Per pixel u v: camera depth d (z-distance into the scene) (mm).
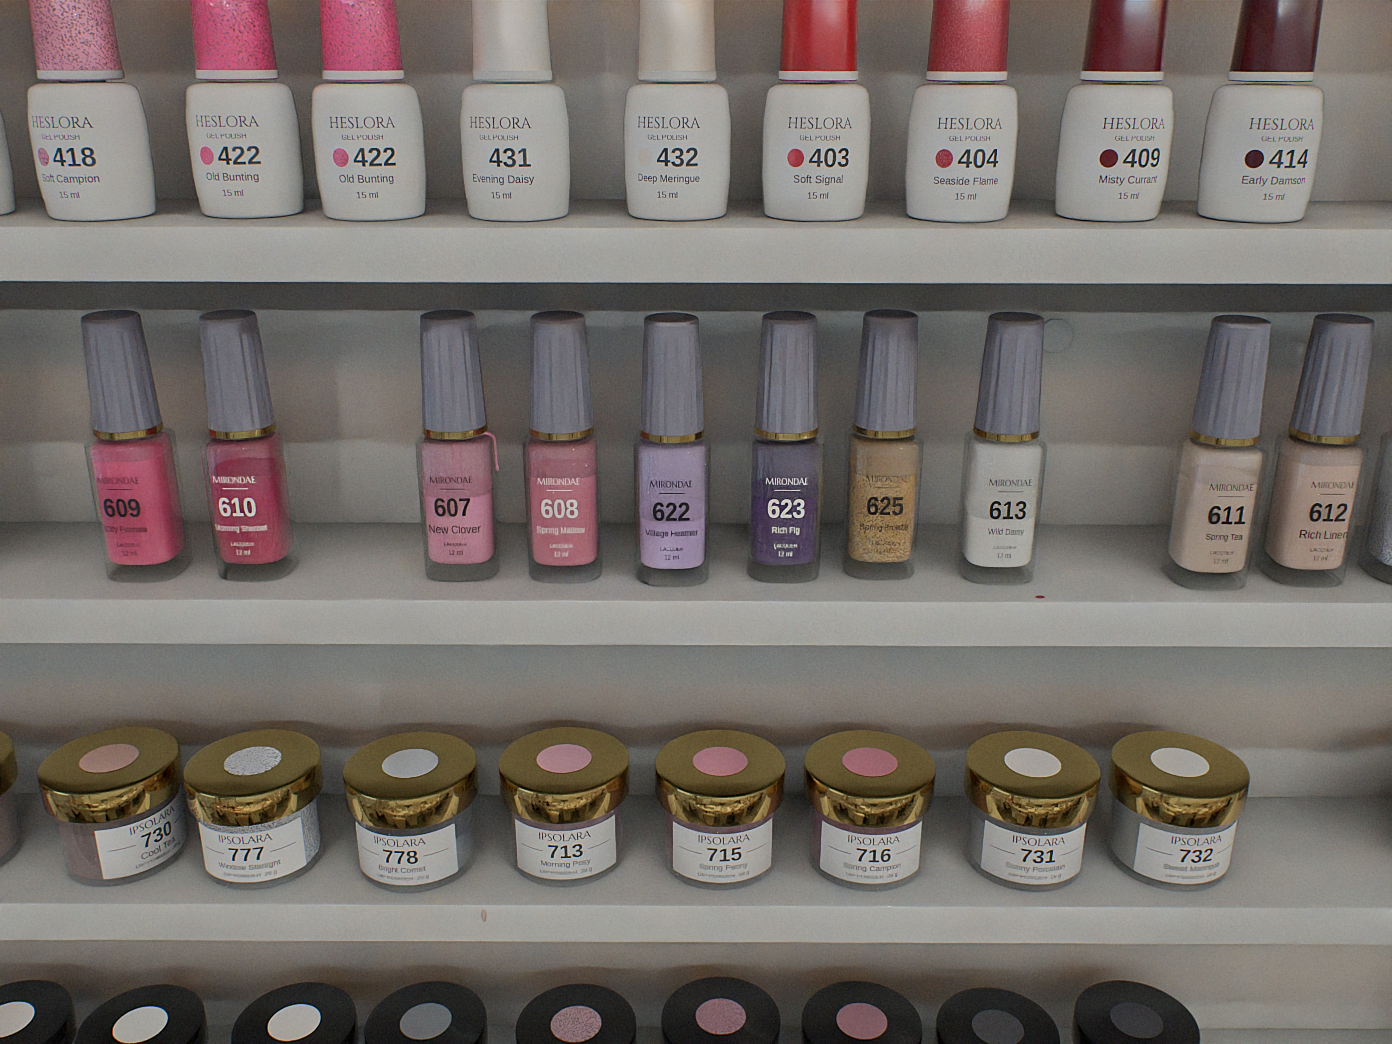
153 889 451
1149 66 360
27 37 410
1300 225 367
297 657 488
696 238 362
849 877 449
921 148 367
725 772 449
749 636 406
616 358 447
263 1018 497
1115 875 459
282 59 412
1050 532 459
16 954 538
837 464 460
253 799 436
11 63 413
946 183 365
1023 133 420
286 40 410
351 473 462
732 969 539
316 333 444
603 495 465
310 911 444
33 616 405
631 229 362
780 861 467
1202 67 412
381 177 366
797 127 362
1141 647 485
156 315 442
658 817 493
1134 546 446
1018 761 456
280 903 444
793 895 448
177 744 467
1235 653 486
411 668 490
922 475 461
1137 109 360
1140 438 456
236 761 455
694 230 362
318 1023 494
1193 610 403
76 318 442
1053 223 370
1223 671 489
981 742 469
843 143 363
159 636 407
